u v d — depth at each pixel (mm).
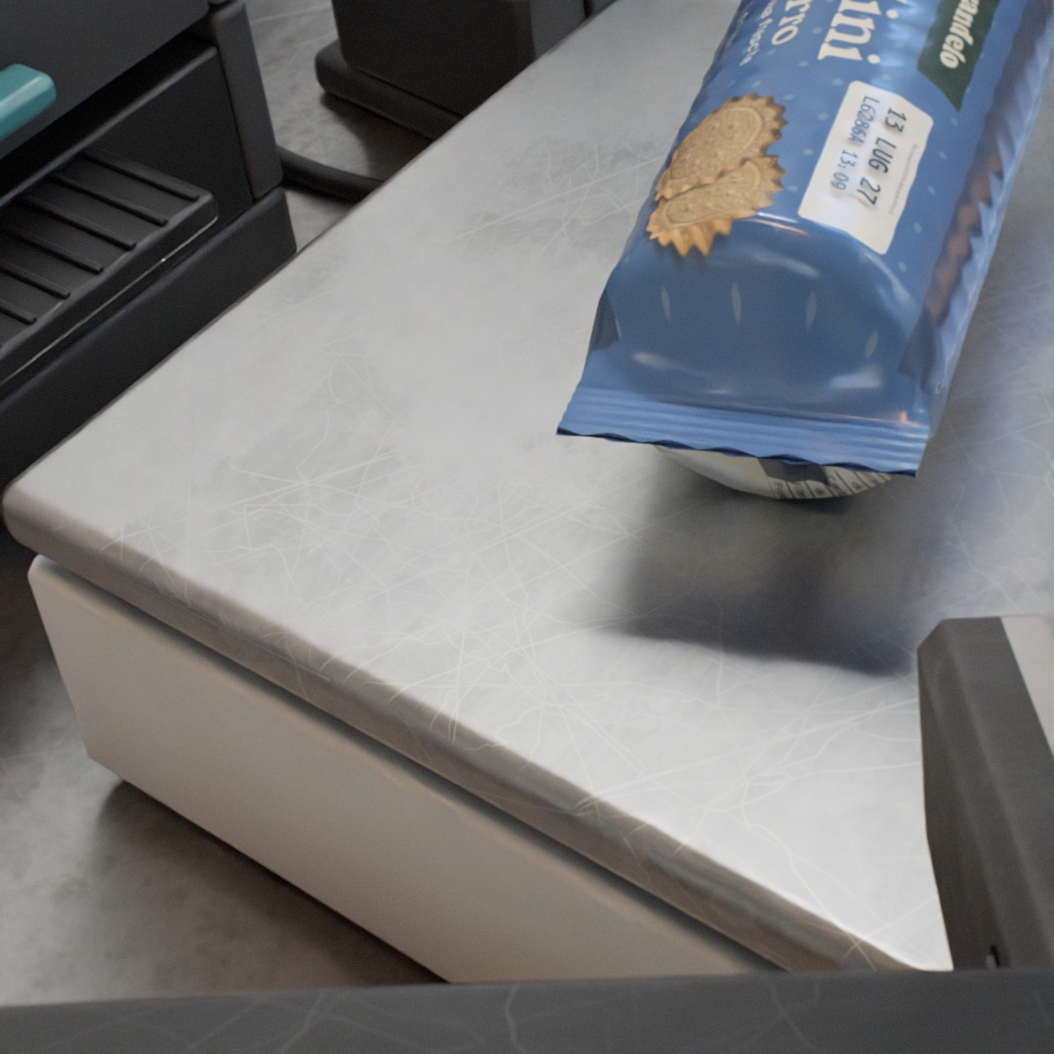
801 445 390
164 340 617
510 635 411
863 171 400
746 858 368
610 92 531
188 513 450
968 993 121
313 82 724
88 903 499
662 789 380
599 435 401
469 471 445
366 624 419
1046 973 122
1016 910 148
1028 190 479
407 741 405
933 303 393
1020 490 417
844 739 382
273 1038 125
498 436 451
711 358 400
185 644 456
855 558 411
